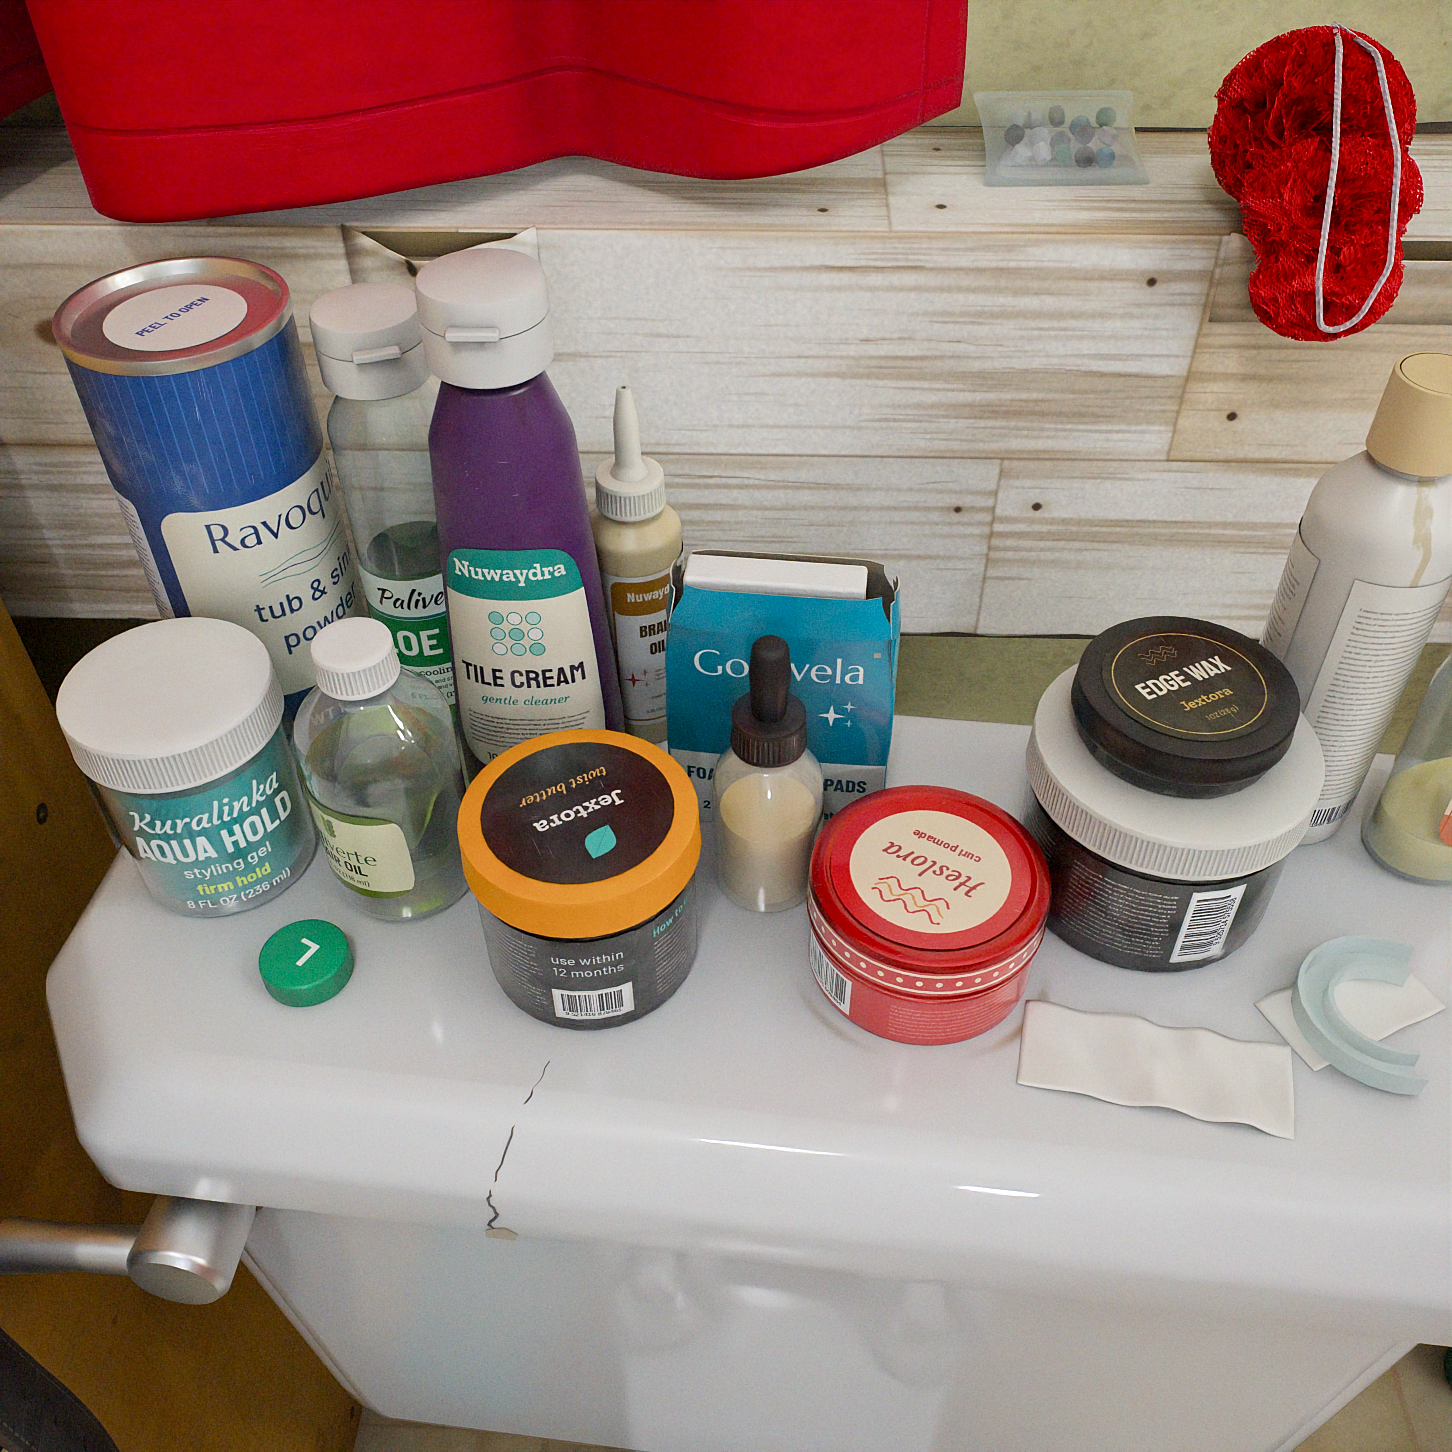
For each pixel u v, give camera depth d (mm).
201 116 441
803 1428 601
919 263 495
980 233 488
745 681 453
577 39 483
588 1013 430
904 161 532
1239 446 542
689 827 411
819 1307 498
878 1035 437
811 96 455
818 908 424
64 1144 605
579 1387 598
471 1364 594
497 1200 424
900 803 452
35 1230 461
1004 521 571
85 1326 627
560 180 521
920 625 611
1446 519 402
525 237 492
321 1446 970
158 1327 703
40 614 625
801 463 555
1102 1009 444
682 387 533
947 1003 417
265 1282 558
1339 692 441
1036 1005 444
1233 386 524
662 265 499
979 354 519
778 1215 413
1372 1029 437
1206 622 446
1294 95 449
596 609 457
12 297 518
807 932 468
